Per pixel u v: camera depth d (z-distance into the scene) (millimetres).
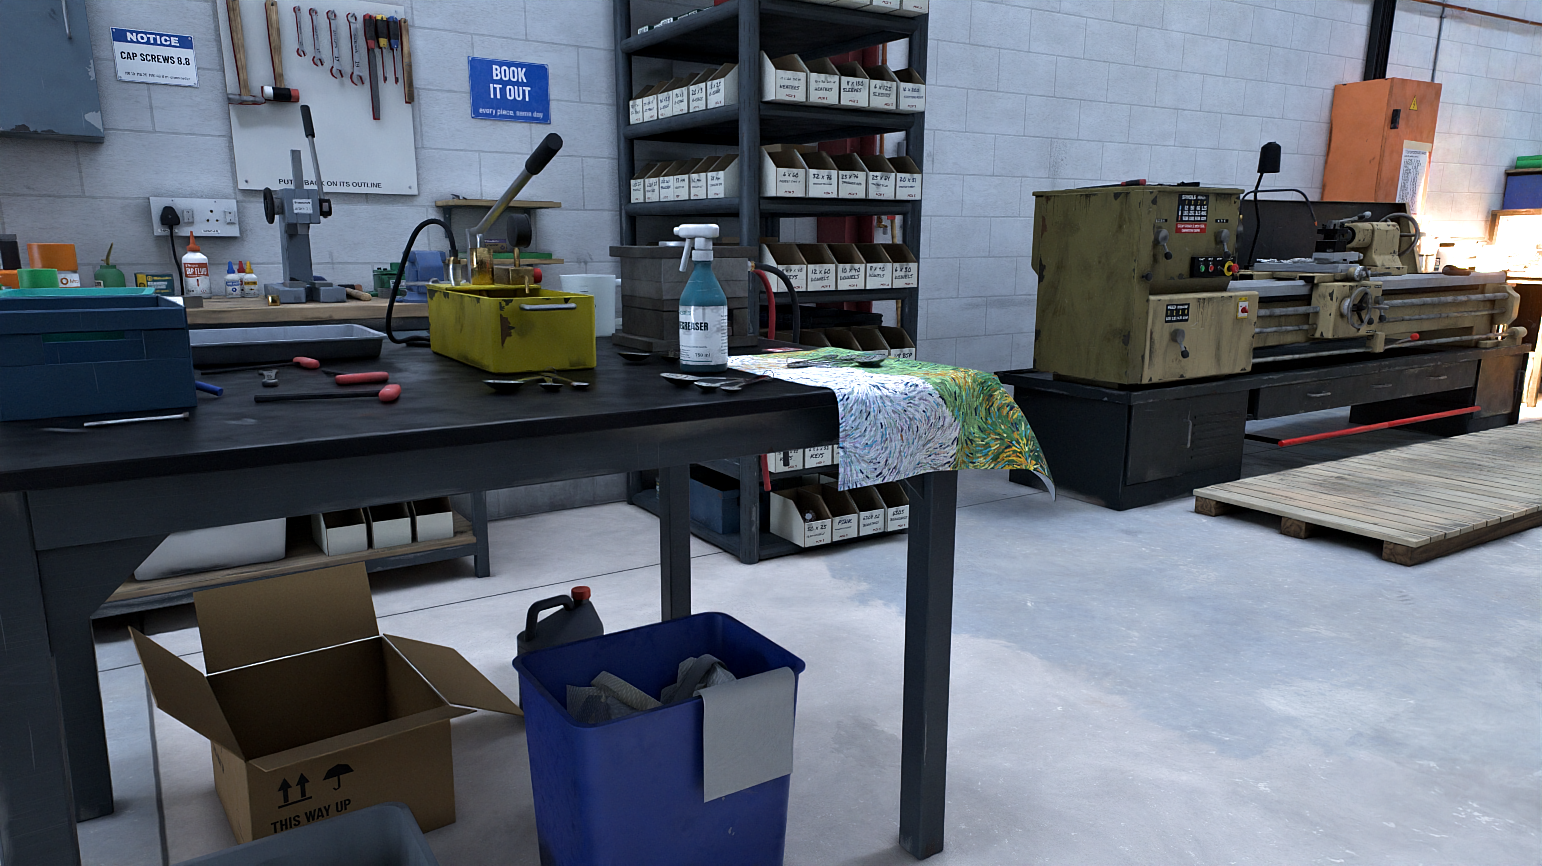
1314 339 4937
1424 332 5968
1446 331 5874
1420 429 5834
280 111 3350
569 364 1709
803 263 3303
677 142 4084
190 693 1822
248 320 2816
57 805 1087
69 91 2868
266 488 1140
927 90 4784
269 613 2127
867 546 3671
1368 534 3586
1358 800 2051
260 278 3411
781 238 4487
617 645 1824
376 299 3220
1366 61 6635
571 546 3661
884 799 2029
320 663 2159
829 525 3534
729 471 3498
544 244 3911
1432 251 6673
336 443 1133
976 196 5063
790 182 3218
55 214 3096
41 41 2819
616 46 3871
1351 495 4059
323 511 1176
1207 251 4270
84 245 3146
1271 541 3762
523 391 1486
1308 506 3891
